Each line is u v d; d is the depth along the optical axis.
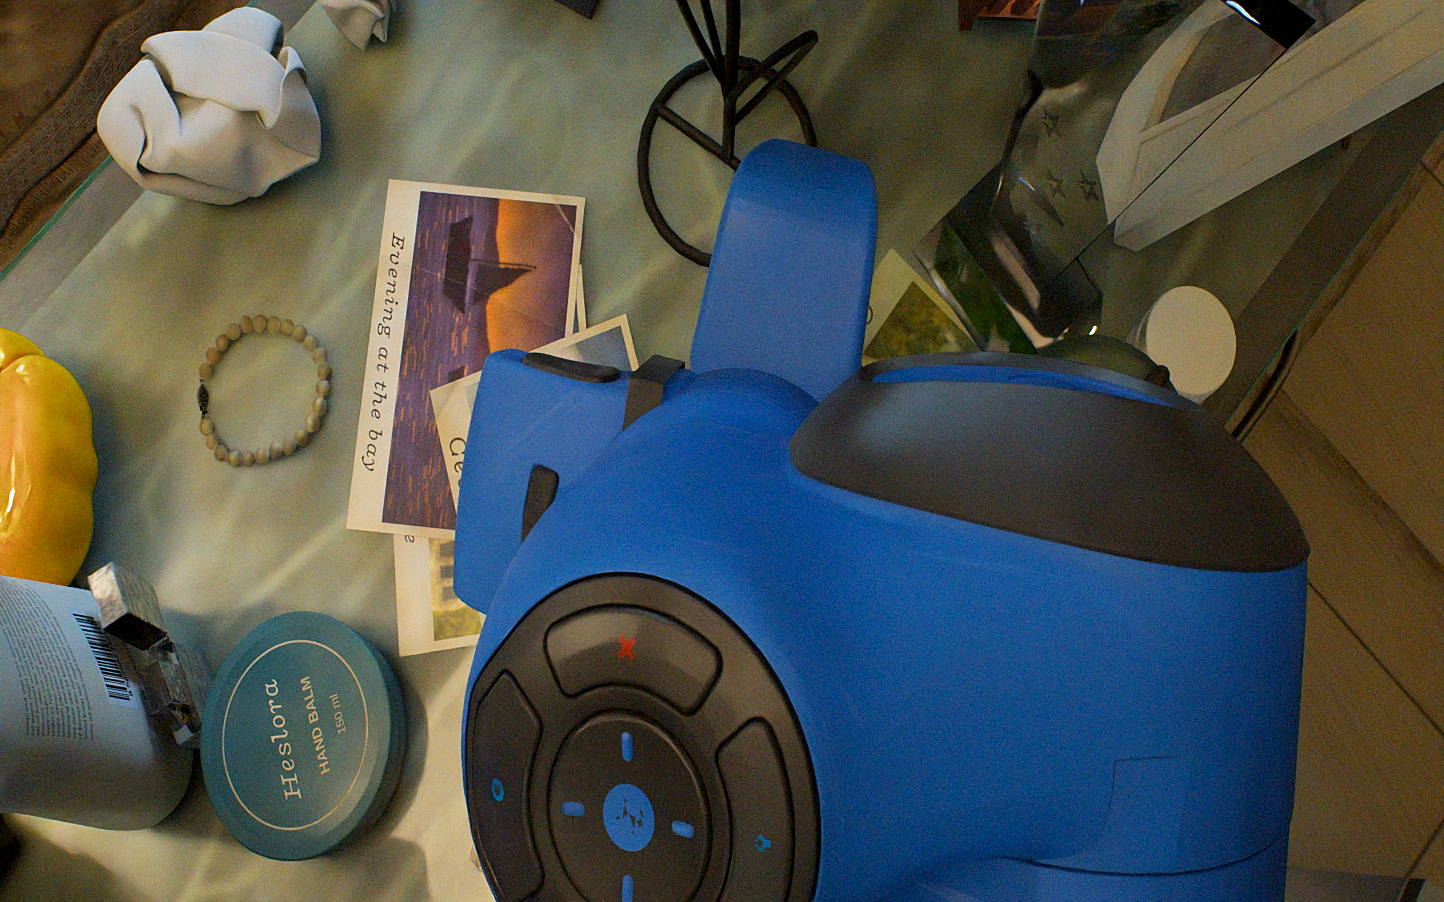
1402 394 1.417
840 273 0.404
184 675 0.577
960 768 0.227
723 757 0.214
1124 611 0.235
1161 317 0.586
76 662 0.518
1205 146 0.573
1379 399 1.416
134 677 0.562
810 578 0.229
